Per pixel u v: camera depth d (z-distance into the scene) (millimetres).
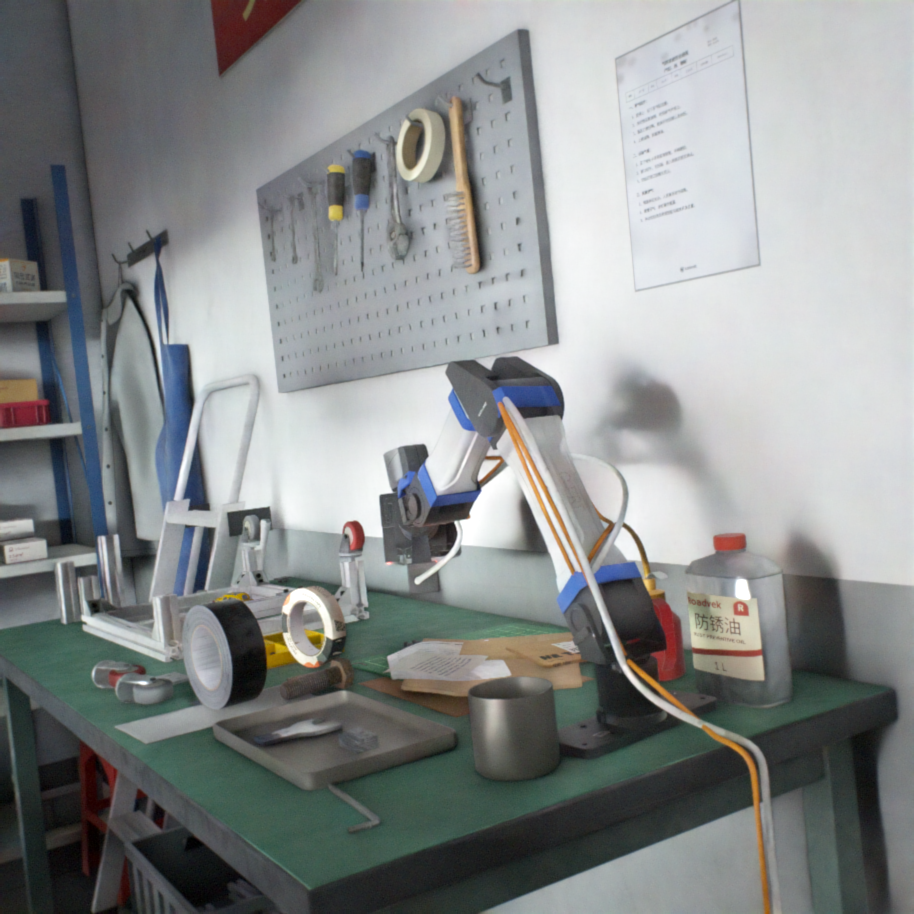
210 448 2897
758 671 1122
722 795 1067
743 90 1246
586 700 1222
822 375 1195
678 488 1405
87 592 2035
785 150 1206
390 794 981
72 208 3595
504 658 1423
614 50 1419
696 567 1178
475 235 1664
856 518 1178
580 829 930
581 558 999
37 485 3520
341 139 2039
